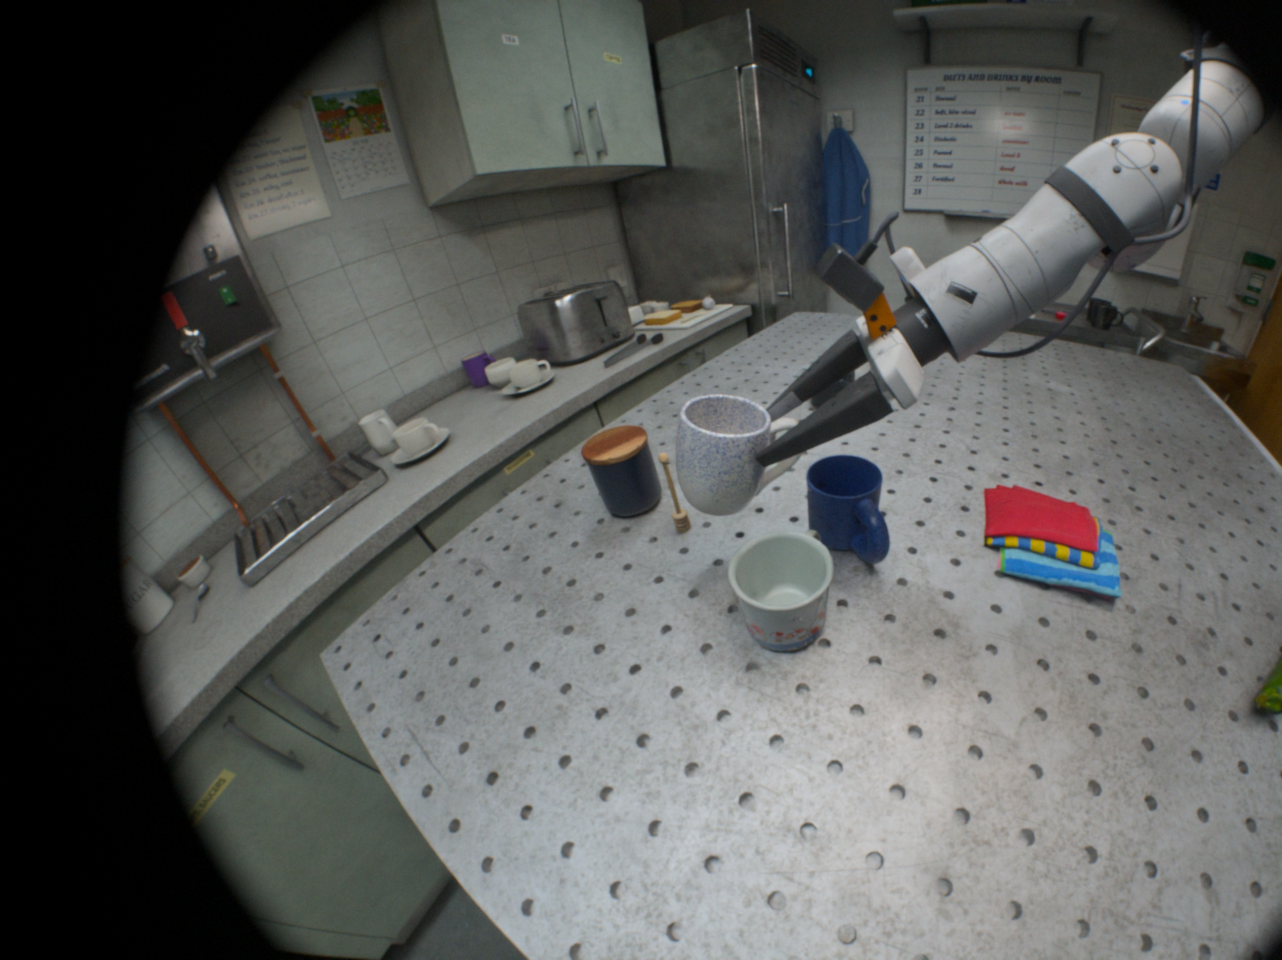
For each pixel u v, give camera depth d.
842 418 0.283
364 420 0.735
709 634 0.378
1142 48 0.726
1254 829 0.174
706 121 1.049
